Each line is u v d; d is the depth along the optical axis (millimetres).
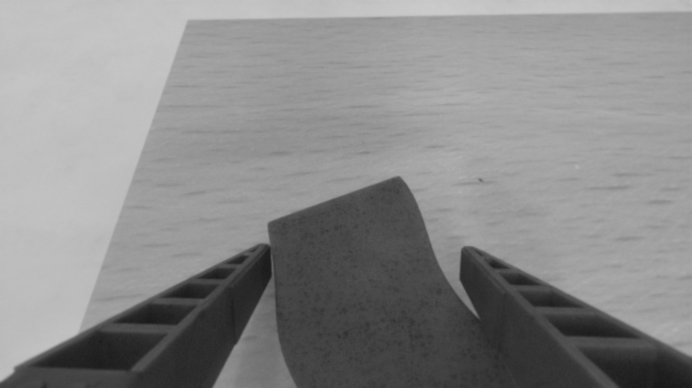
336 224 138
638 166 189
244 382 132
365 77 227
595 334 84
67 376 62
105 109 212
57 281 154
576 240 165
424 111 211
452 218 171
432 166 188
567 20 265
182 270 155
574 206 175
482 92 220
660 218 172
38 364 66
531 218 171
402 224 139
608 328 81
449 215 172
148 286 151
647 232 168
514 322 92
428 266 129
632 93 221
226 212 172
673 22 264
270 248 145
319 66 233
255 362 136
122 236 164
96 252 162
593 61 238
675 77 230
